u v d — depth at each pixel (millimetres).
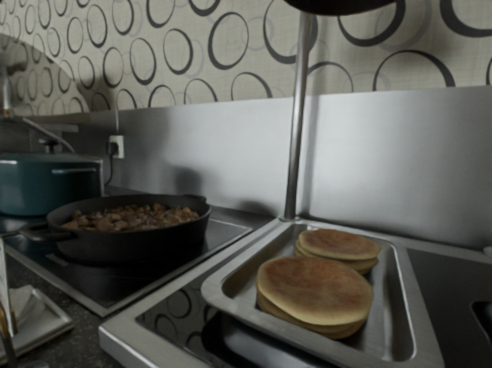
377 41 460
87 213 454
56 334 196
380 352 166
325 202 539
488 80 391
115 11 820
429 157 434
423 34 424
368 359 134
